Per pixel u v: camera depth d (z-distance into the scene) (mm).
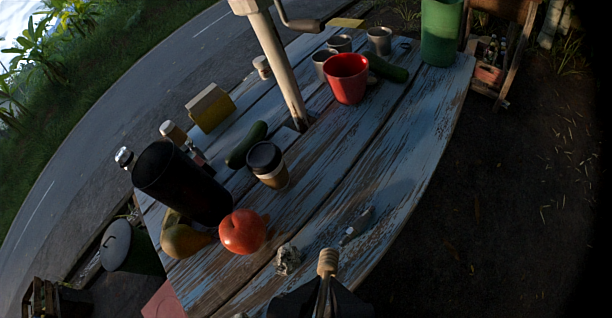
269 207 419
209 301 349
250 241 329
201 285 375
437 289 635
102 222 1722
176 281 399
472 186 777
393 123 405
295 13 2647
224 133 607
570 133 478
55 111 5930
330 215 360
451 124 341
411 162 345
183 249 373
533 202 539
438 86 401
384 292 740
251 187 467
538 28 788
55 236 2071
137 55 5714
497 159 756
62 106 5941
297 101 451
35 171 4972
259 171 350
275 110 575
